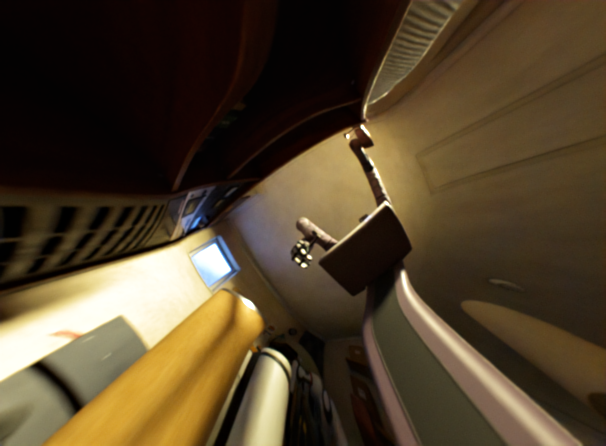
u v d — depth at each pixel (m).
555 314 1.610
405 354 0.284
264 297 2.604
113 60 0.167
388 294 0.472
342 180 2.024
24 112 0.186
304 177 2.173
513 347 0.902
